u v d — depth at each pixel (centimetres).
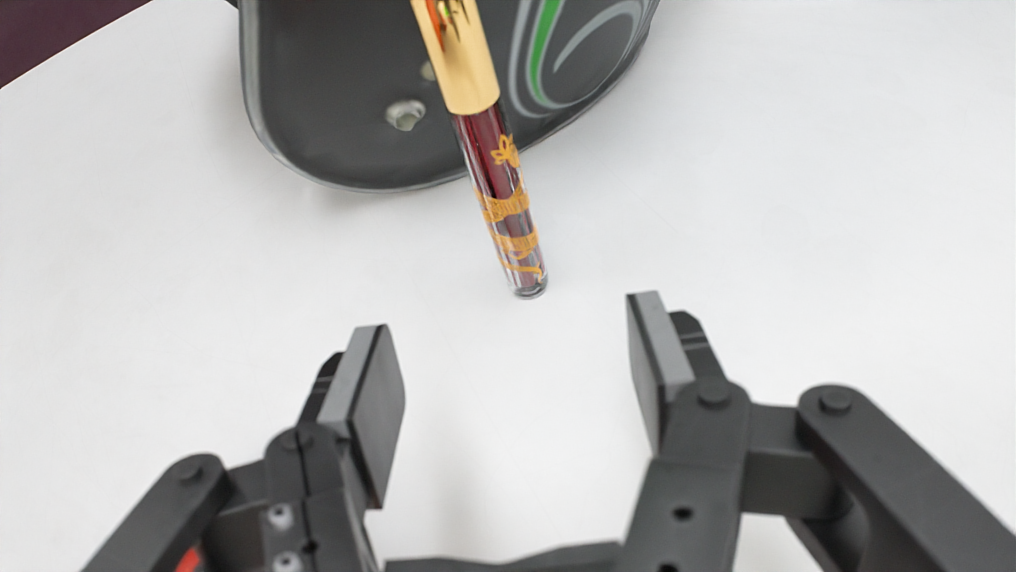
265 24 18.4
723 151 26.3
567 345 22.8
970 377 19.0
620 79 29.9
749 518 18.3
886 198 23.5
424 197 28.1
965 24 28.2
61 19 54.0
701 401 10.2
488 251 25.7
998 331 19.6
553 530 19.3
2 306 30.4
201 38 41.0
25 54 54.7
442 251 26.2
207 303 27.2
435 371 23.2
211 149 33.4
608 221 25.4
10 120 42.3
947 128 24.8
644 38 29.8
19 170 37.6
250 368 24.8
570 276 24.3
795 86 27.7
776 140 26.1
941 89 26.1
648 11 26.5
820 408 9.7
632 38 27.1
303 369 24.3
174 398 24.7
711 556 7.0
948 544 6.9
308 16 18.5
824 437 9.1
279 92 21.0
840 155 25.1
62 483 23.5
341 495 8.8
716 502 7.8
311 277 26.8
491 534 19.6
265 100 21.1
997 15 28.3
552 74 24.5
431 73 21.3
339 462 10.2
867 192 23.8
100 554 8.7
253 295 26.9
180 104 36.7
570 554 8.3
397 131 23.7
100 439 24.3
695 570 6.9
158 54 41.3
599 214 25.7
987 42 27.3
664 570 7.1
